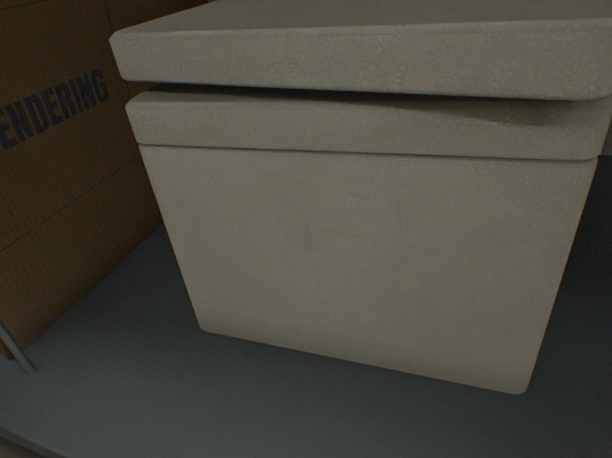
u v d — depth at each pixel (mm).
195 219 392
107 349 494
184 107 328
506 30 208
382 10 276
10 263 471
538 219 284
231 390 429
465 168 281
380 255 345
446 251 322
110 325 525
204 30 295
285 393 419
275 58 274
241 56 286
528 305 325
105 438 402
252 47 278
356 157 303
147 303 550
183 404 422
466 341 366
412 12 258
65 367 479
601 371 398
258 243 383
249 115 312
